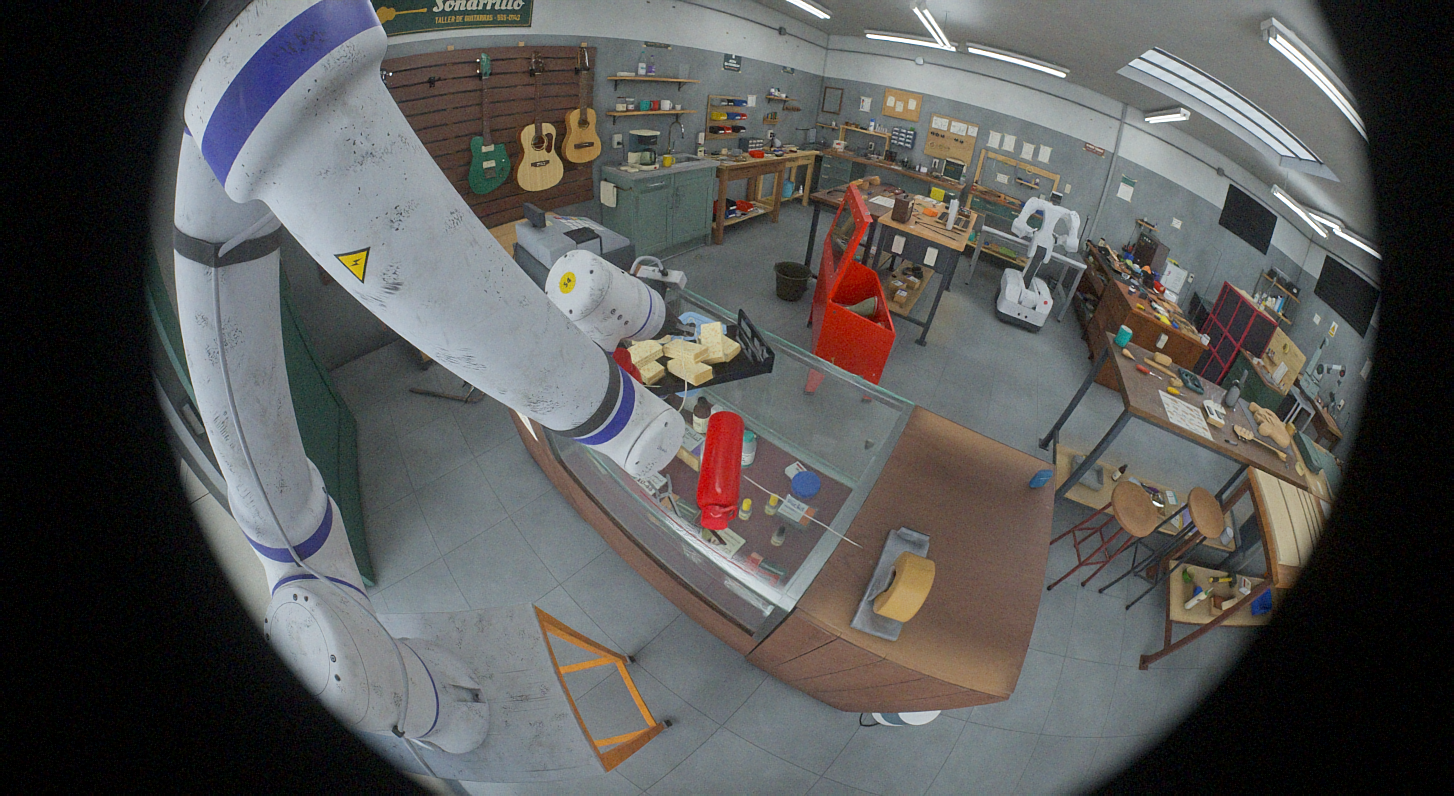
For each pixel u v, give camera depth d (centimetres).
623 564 111.8
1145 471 143.4
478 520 107.8
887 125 507.7
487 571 89.4
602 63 258.0
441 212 15.8
